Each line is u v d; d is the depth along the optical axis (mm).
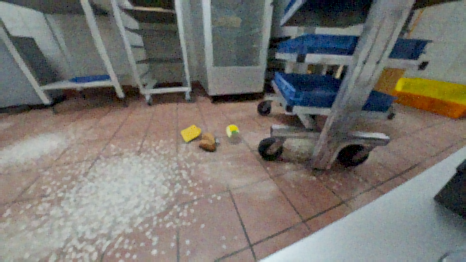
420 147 829
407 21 1396
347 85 442
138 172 613
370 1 406
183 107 1335
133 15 1147
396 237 220
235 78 1331
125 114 1166
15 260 329
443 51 1466
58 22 1260
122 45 1422
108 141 816
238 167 657
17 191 504
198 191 539
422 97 1441
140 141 824
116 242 383
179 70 1844
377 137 561
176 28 1609
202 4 990
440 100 1326
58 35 1303
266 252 375
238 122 1076
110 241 385
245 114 1217
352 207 490
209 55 1153
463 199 237
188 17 1595
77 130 921
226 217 456
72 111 1206
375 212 258
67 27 1299
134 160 679
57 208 458
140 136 872
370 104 508
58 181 555
